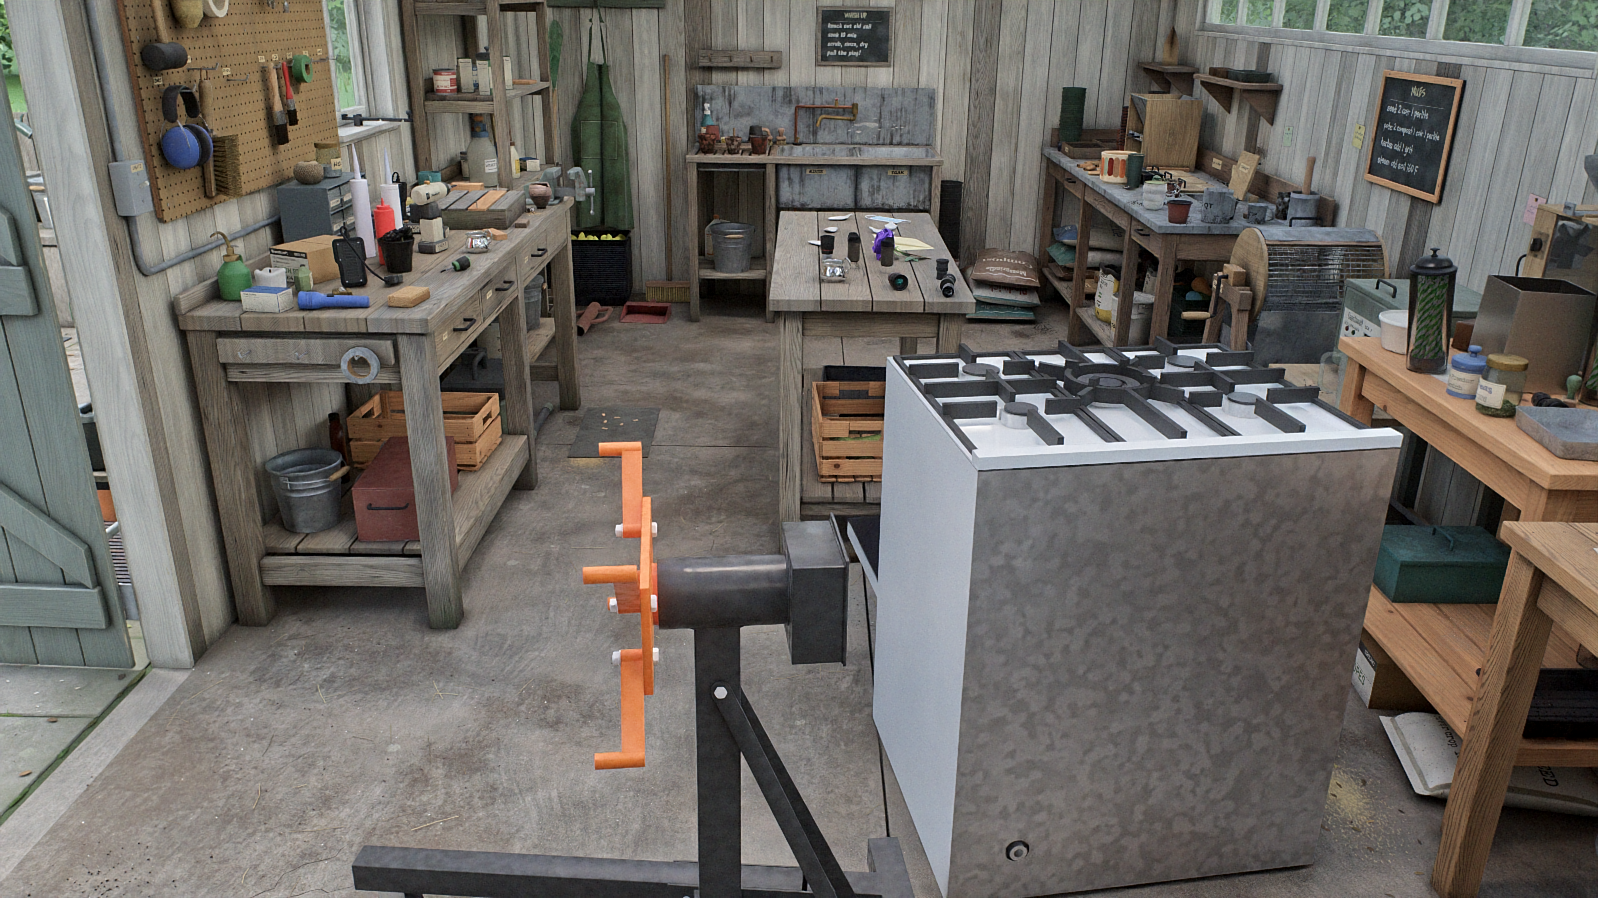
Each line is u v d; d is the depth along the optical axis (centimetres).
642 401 500.5
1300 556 208.1
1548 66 307.4
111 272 263.8
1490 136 332.9
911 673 241.7
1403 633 277.8
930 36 627.1
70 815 247.2
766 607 169.6
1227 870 232.6
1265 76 482.1
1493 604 291.7
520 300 387.4
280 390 350.1
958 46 628.9
